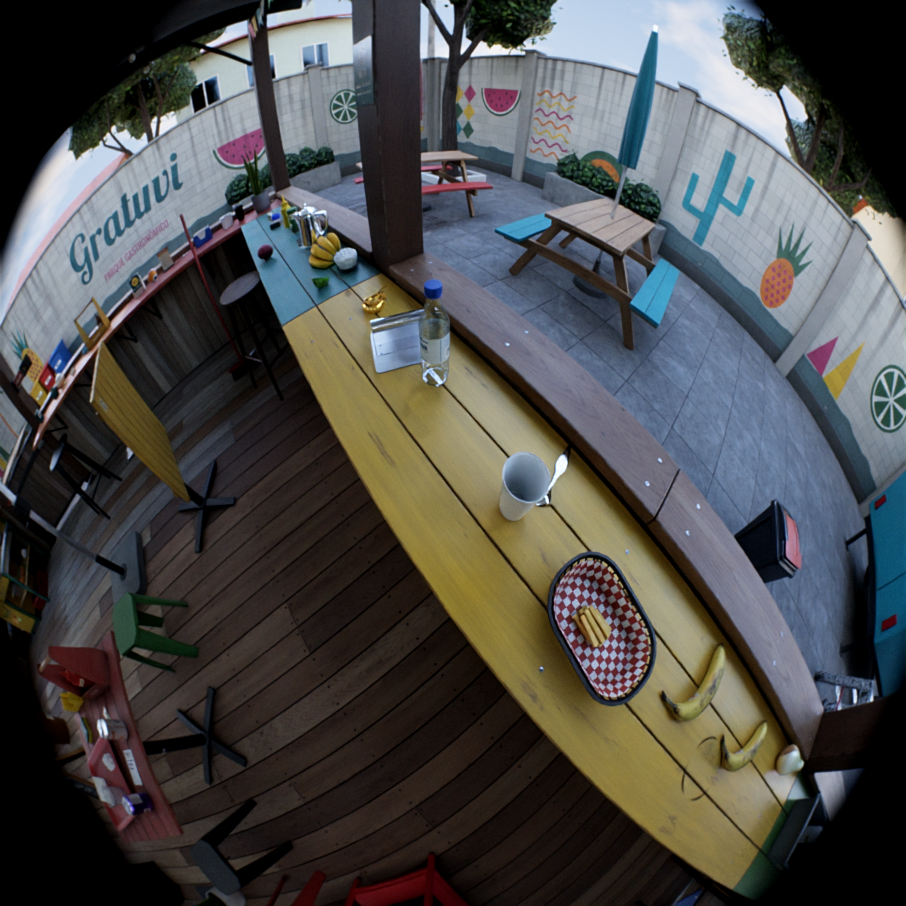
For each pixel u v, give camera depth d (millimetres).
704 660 369
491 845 712
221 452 1607
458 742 989
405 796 840
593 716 348
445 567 466
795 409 2280
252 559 1309
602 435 543
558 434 601
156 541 1248
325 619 1216
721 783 220
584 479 552
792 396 2418
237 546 1331
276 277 917
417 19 282
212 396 1844
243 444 1646
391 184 635
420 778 893
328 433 1710
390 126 503
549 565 472
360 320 760
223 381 1920
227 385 1898
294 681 1050
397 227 748
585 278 2138
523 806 821
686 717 302
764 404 2184
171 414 1751
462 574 462
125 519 1262
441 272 805
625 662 385
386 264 844
